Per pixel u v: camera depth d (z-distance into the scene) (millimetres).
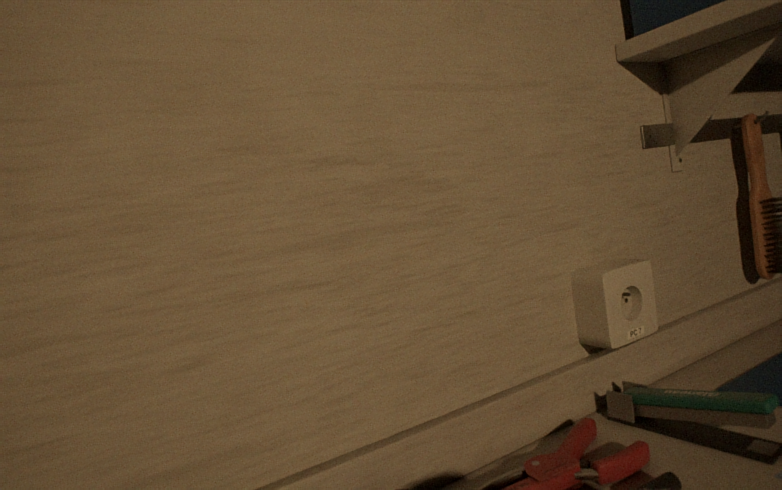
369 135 474
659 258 677
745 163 788
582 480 457
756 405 441
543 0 586
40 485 347
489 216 540
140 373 379
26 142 348
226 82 413
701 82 649
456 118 522
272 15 433
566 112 599
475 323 528
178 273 393
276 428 427
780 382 574
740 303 739
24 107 348
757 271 749
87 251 364
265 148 428
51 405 351
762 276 748
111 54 374
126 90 378
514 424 527
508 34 559
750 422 450
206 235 404
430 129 507
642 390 543
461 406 518
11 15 345
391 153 485
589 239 613
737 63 609
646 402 527
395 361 482
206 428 400
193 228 399
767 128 815
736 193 773
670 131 689
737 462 445
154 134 387
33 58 351
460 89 526
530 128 571
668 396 509
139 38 383
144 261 382
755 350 689
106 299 369
